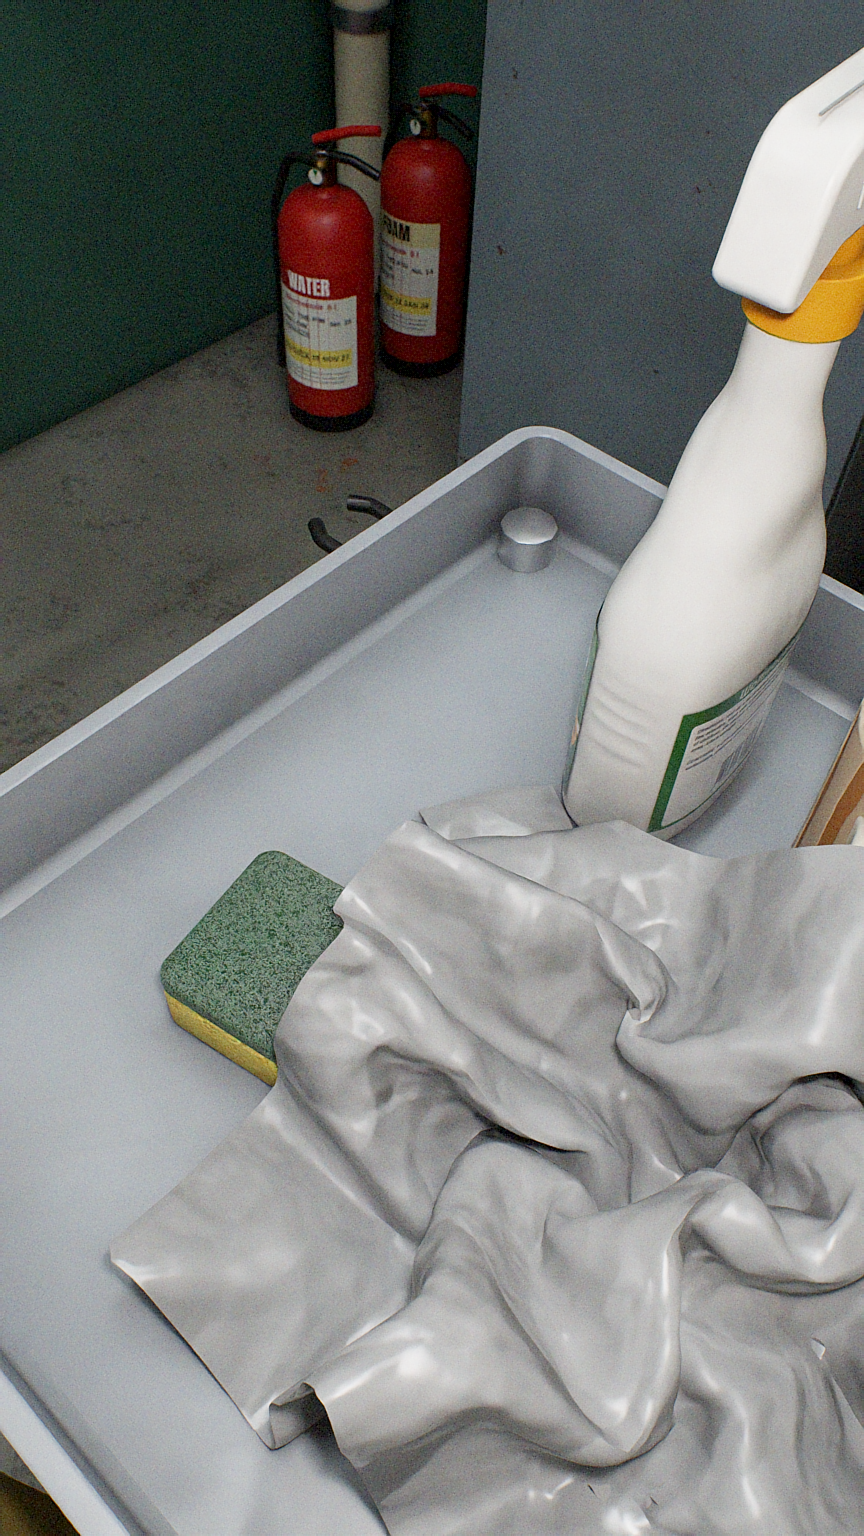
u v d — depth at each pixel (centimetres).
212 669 46.1
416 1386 26.2
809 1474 30.4
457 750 49.5
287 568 189.3
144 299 209.7
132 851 45.8
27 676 173.0
